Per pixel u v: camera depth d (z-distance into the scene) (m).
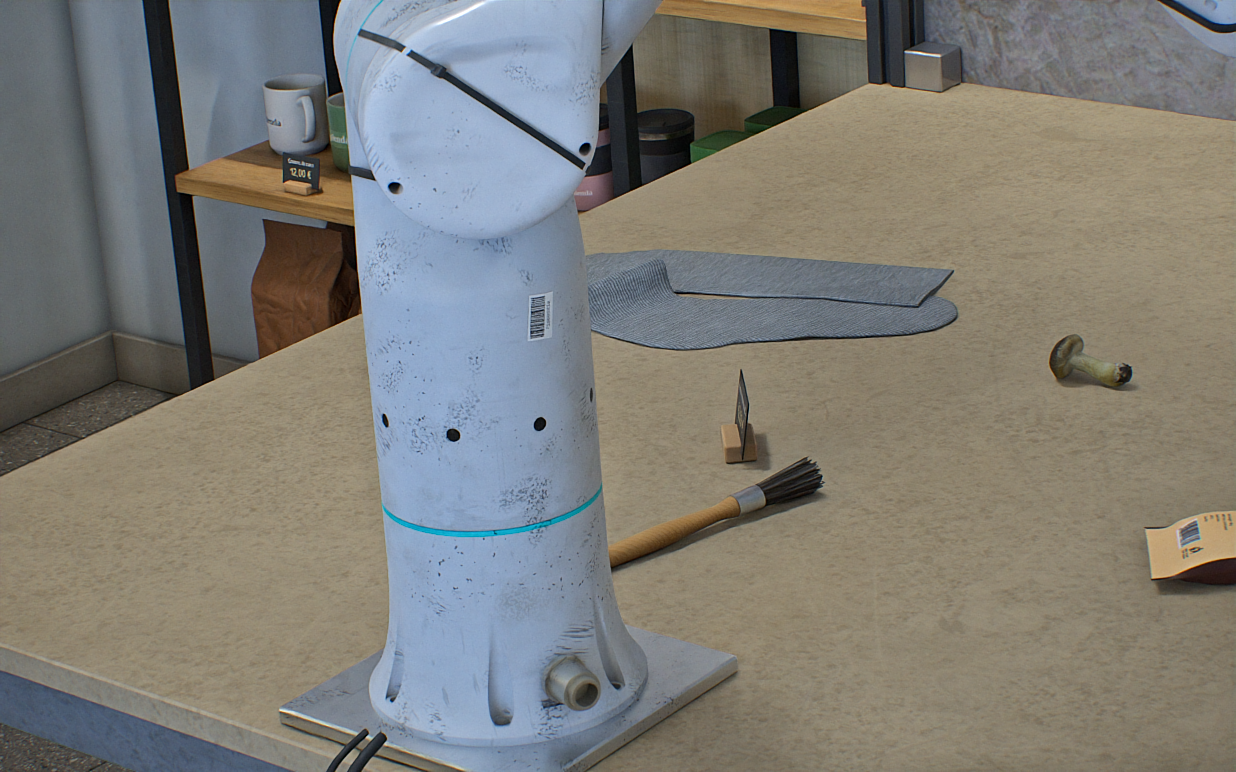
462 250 1.681
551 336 1.696
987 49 2.911
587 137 1.585
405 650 1.772
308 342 2.405
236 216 4.687
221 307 4.775
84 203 4.862
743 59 3.979
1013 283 2.420
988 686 1.797
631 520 2.050
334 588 1.983
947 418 2.175
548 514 1.726
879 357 2.293
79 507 2.133
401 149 1.568
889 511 2.035
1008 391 2.214
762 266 2.488
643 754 1.749
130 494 2.149
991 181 2.659
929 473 2.088
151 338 4.901
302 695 1.821
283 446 2.211
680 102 4.066
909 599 1.911
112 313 4.940
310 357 2.374
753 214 2.620
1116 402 2.182
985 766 1.709
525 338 1.687
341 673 1.844
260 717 1.823
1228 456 2.081
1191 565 1.889
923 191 2.646
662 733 1.771
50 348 4.858
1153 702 1.765
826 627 1.883
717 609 1.916
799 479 2.053
